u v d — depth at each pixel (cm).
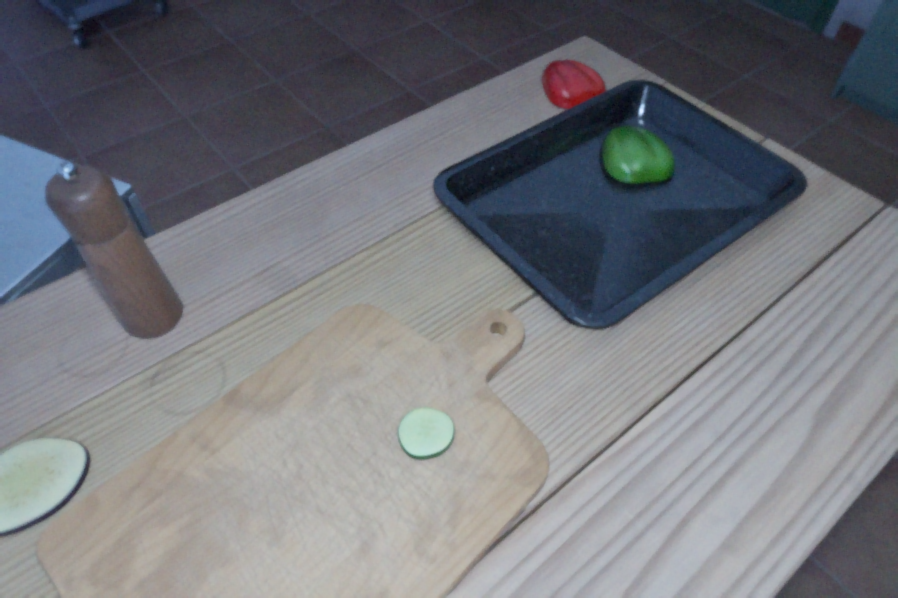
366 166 72.9
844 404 54.3
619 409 53.6
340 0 272.5
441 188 63.9
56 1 243.2
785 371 56.2
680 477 49.9
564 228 66.7
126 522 45.3
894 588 126.4
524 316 59.6
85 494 48.3
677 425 52.8
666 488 49.3
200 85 231.2
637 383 55.2
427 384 52.7
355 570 43.5
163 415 52.6
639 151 70.2
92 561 43.6
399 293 61.1
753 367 56.5
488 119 78.8
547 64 86.8
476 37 255.2
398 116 221.5
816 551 130.7
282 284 61.7
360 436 49.7
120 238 49.0
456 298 60.8
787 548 46.6
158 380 54.7
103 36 251.2
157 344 57.1
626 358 56.8
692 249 65.1
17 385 54.2
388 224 67.0
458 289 61.5
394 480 47.5
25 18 259.0
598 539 46.8
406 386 52.6
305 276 62.4
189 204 192.1
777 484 49.7
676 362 56.7
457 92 231.1
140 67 238.2
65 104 222.7
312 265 63.3
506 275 62.7
